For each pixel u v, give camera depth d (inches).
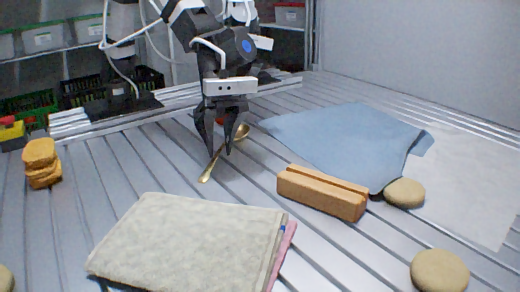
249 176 23.49
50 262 15.25
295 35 88.95
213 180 23.03
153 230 16.76
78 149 27.83
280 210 18.33
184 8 22.32
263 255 15.12
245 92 21.36
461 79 34.25
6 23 57.72
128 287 14.18
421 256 14.48
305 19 57.78
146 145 28.37
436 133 29.59
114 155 27.08
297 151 26.72
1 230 17.89
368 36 43.88
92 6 67.94
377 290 13.82
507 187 20.58
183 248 15.56
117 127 31.22
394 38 40.45
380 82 44.49
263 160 25.58
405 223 18.05
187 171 24.20
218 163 25.26
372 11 41.99
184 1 22.67
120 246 15.53
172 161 25.64
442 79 36.36
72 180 23.82
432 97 38.20
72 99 60.34
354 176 22.93
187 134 30.37
